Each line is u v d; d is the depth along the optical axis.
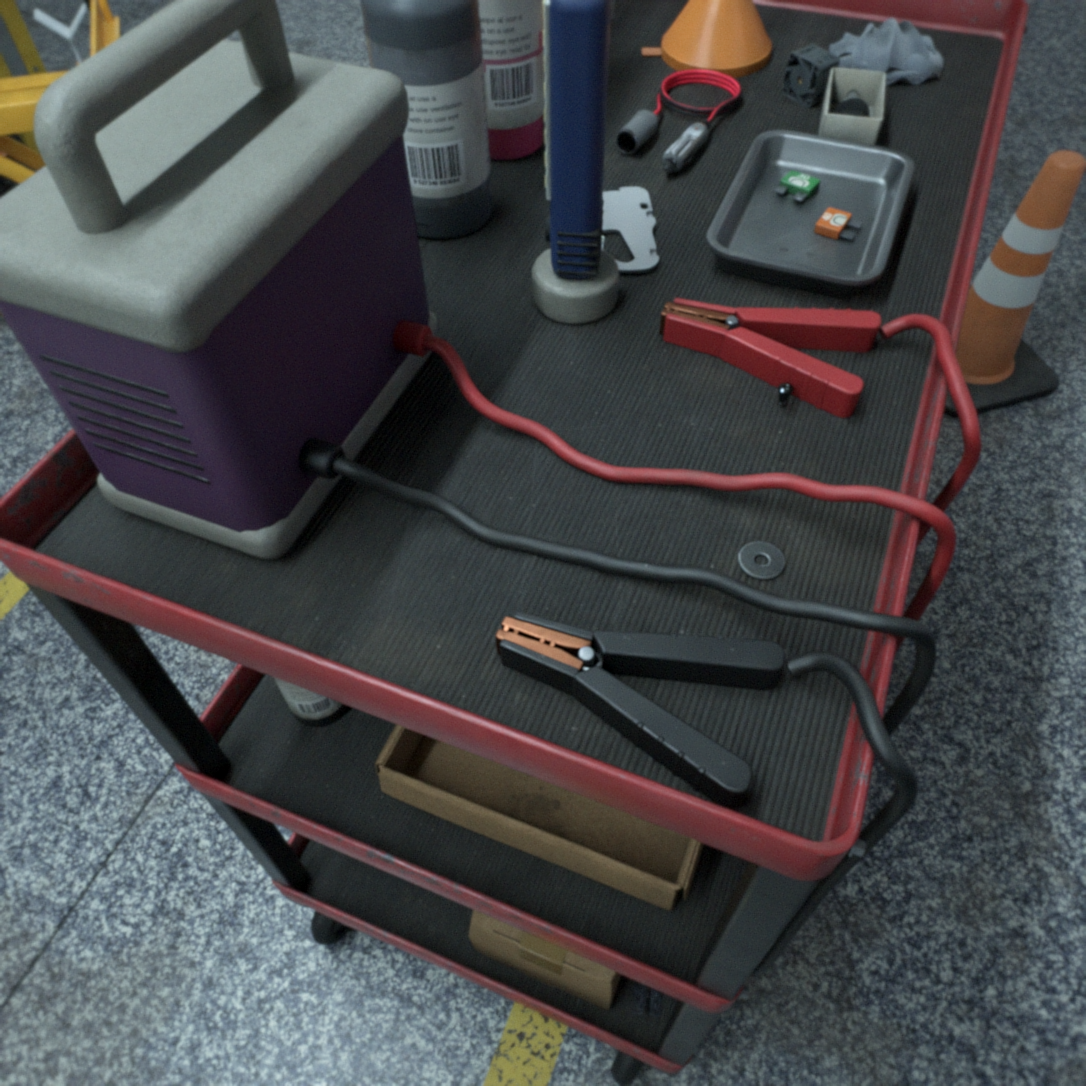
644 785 0.428
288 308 0.481
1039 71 2.673
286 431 0.515
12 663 1.505
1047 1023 1.159
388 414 0.635
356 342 0.559
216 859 1.300
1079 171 1.536
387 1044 1.153
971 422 0.575
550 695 0.498
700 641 0.490
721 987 0.654
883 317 0.691
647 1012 0.999
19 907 1.266
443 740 0.483
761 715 0.489
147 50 0.417
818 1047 1.144
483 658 0.513
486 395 0.646
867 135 0.813
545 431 0.608
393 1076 1.132
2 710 1.452
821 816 0.454
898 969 1.198
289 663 0.485
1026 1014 1.165
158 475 0.522
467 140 0.701
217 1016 1.177
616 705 0.467
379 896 1.084
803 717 0.488
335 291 0.520
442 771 0.821
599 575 0.547
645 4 1.032
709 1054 1.141
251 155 0.465
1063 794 1.339
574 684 0.483
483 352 0.674
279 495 0.528
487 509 0.581
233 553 0.562
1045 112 2.531
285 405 0.506
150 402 0.462
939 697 1.438
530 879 0.765
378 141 0.511
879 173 0.793
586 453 0.609
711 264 0.735
